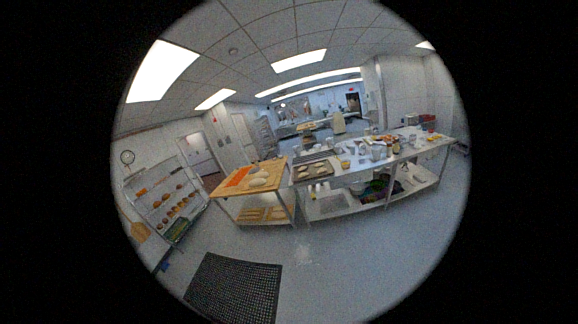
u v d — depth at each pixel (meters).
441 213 0.677
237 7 0.418
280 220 1.487
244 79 2.046
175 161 2.040
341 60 2.190
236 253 1.274
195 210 2.261
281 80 2.960
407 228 0.841
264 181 1.217
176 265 0.992
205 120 3.060
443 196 0.809
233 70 1.503
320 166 1.232
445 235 0.466
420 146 0.801
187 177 2.302
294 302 0.616
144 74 0.467
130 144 0.996
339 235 1.195
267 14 0.598
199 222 2.083
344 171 1.005
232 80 1.856
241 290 0.761
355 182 0.959
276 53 1.432
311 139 4.751
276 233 1.510
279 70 2.172
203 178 5.539
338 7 0.558
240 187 1.343
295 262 1.037
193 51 0.674
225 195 1.262
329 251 1.050
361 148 1.102
